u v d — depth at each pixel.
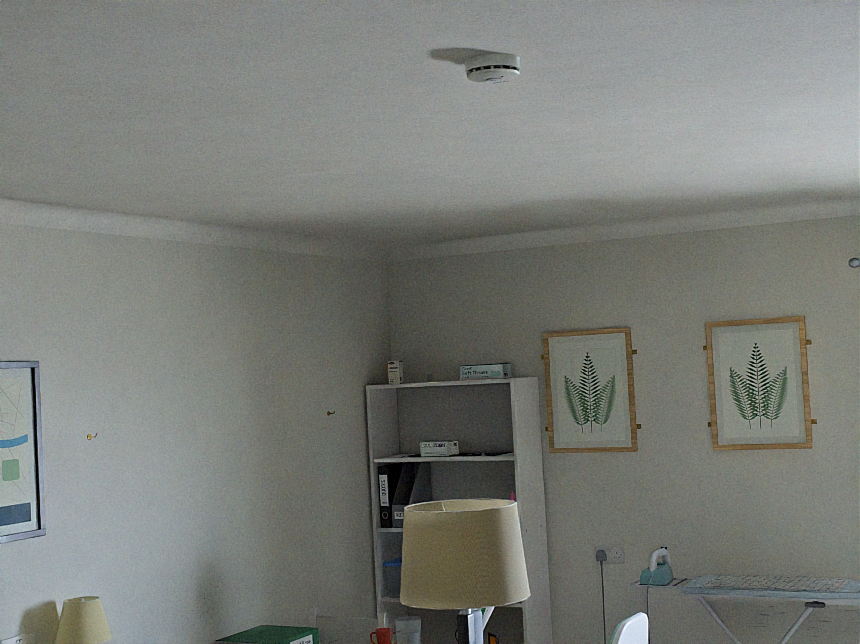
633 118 3.451
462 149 3.795
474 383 6.065
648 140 3.808
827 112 3.511
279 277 5.785
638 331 6.001
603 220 5.879
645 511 5.975
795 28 2.585
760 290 5.736
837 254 5.581
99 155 3.583
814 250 5.628
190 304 5.216
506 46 2.607
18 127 3.149
